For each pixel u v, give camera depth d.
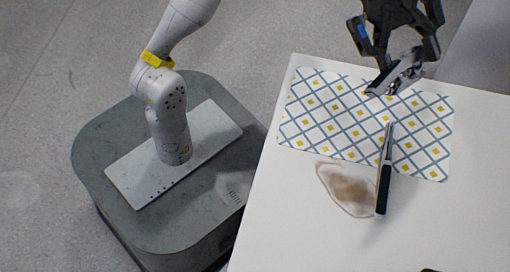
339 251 0.778
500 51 1.384
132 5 2.032
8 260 1.527
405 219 0.804
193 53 1.915
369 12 0.739
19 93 1.823
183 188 1.313
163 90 1.056
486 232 0.794
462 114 0.900
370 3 0.738
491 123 0.891
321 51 1.920
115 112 1.427
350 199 0.820
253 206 0.814
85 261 1.526
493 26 1.354
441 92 0.923
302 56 0.964
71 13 2.009
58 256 1.533
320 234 0.791
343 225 0.799
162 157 1.310
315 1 2.044
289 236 0.790
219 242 1.449
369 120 0.890
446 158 0.854
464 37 1.483
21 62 1.890
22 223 1.584
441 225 0.800
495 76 1.456
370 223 0.801
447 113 0.897
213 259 1.443
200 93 1.460
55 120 1.768
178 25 1.044
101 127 1.403
